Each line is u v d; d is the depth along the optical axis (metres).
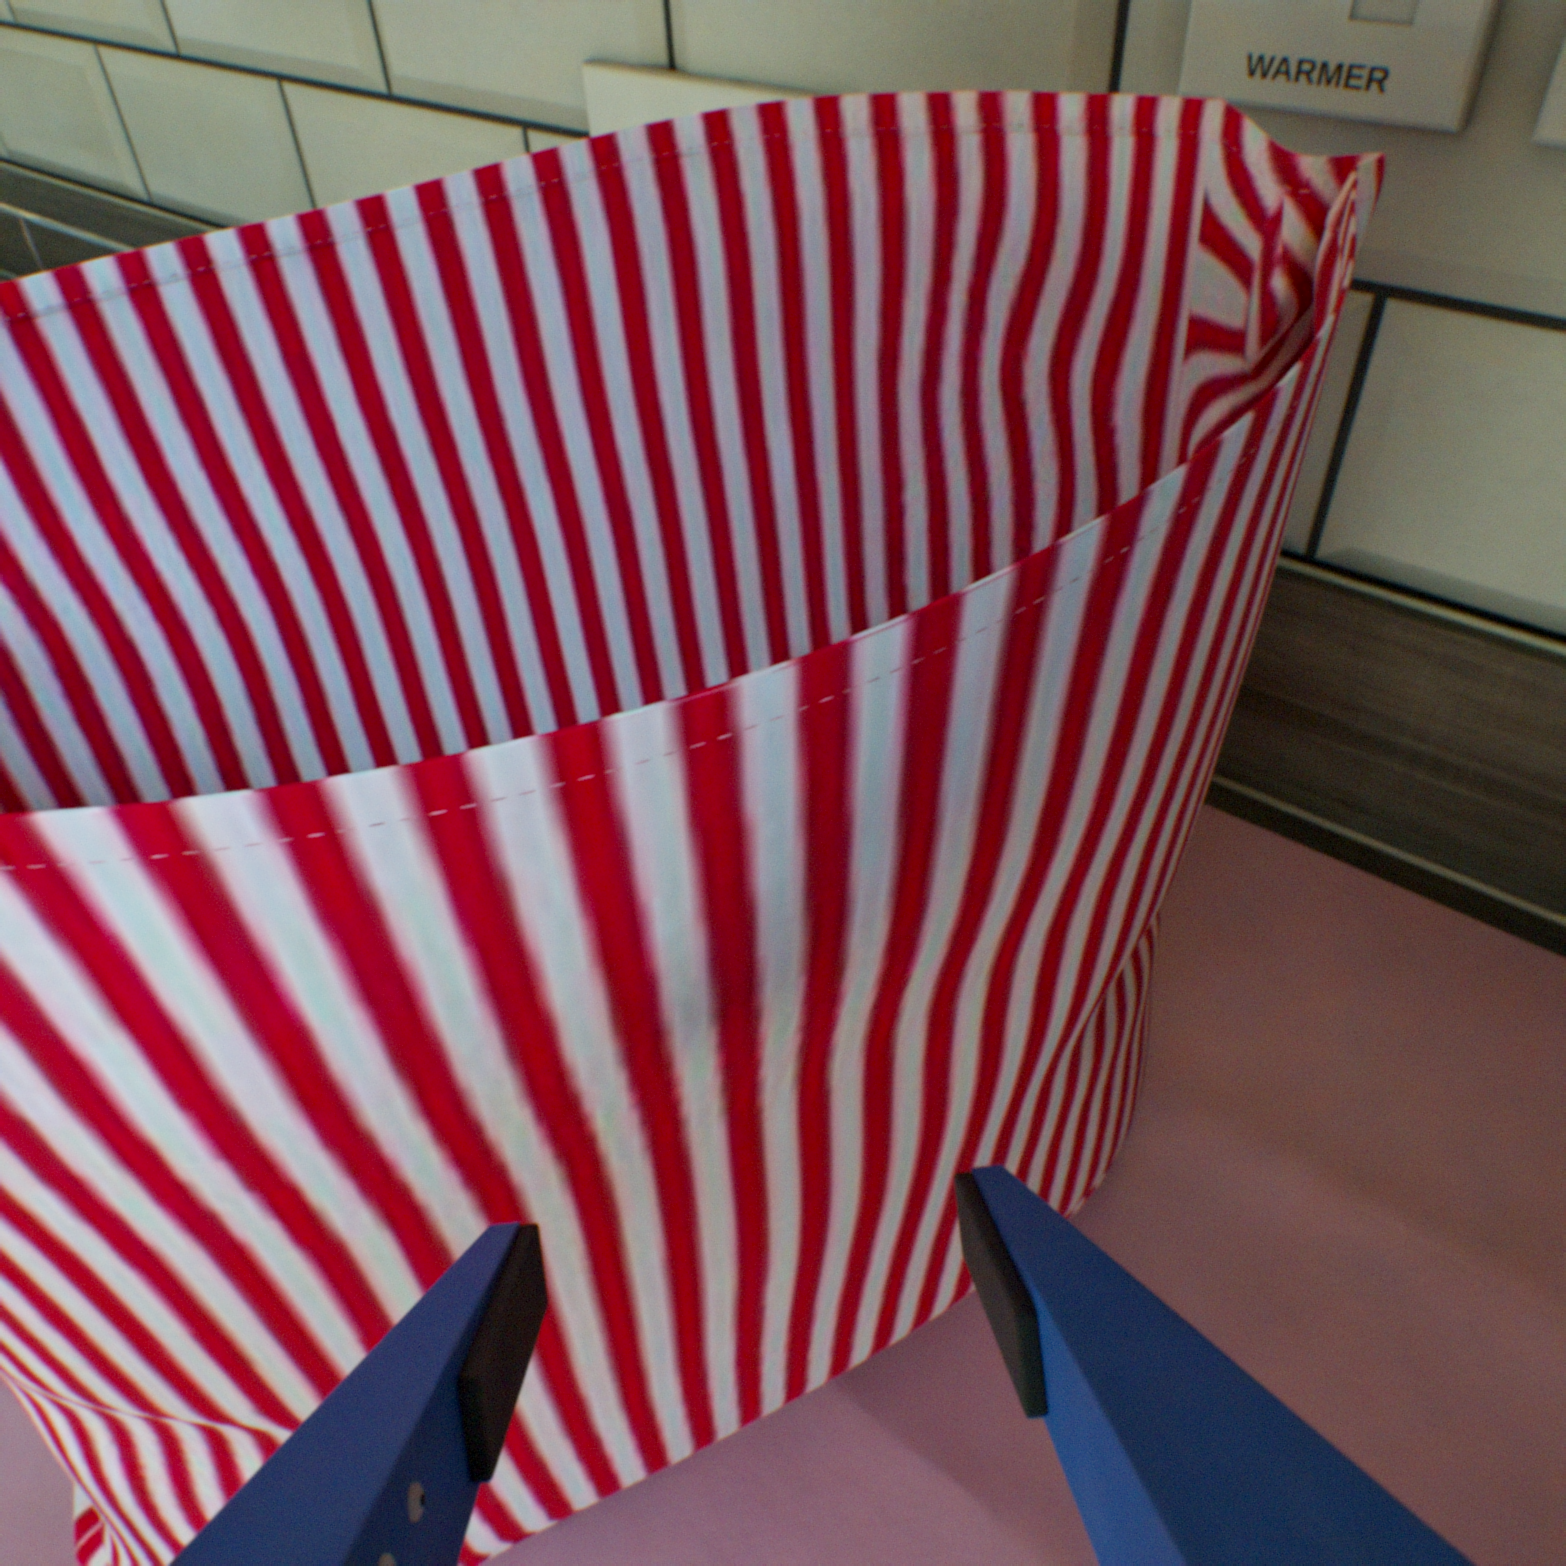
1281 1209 0.400
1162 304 0.262
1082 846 0.190
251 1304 0.188
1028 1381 0.108
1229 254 0.239
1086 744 0.166
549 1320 0.213
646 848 0.130
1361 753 0.495
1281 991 0.462
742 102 0.513
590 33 0.554
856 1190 0.229
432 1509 0.098
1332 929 0.482
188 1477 0.262
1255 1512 0.074
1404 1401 0.357
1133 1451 0.081
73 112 0.878
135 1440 0.258
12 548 0.257
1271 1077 0.436
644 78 0.538
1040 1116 0.278
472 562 0.326
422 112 0.658
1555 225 0.369
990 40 0.444
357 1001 0.135
